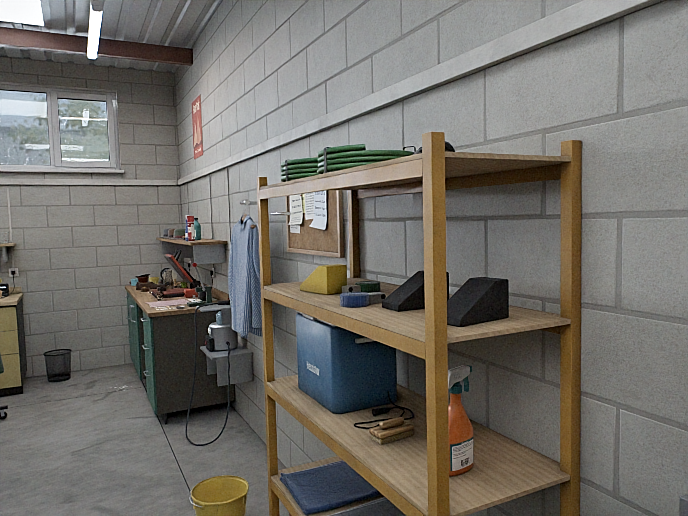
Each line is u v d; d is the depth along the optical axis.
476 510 1.225
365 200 2.312
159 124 6.112
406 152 1.652
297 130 2.871
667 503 1.174
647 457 1.211
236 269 3.513
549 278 1.433
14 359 5.015
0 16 4.341
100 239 5.897
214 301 4.629
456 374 1.374
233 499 2.557
